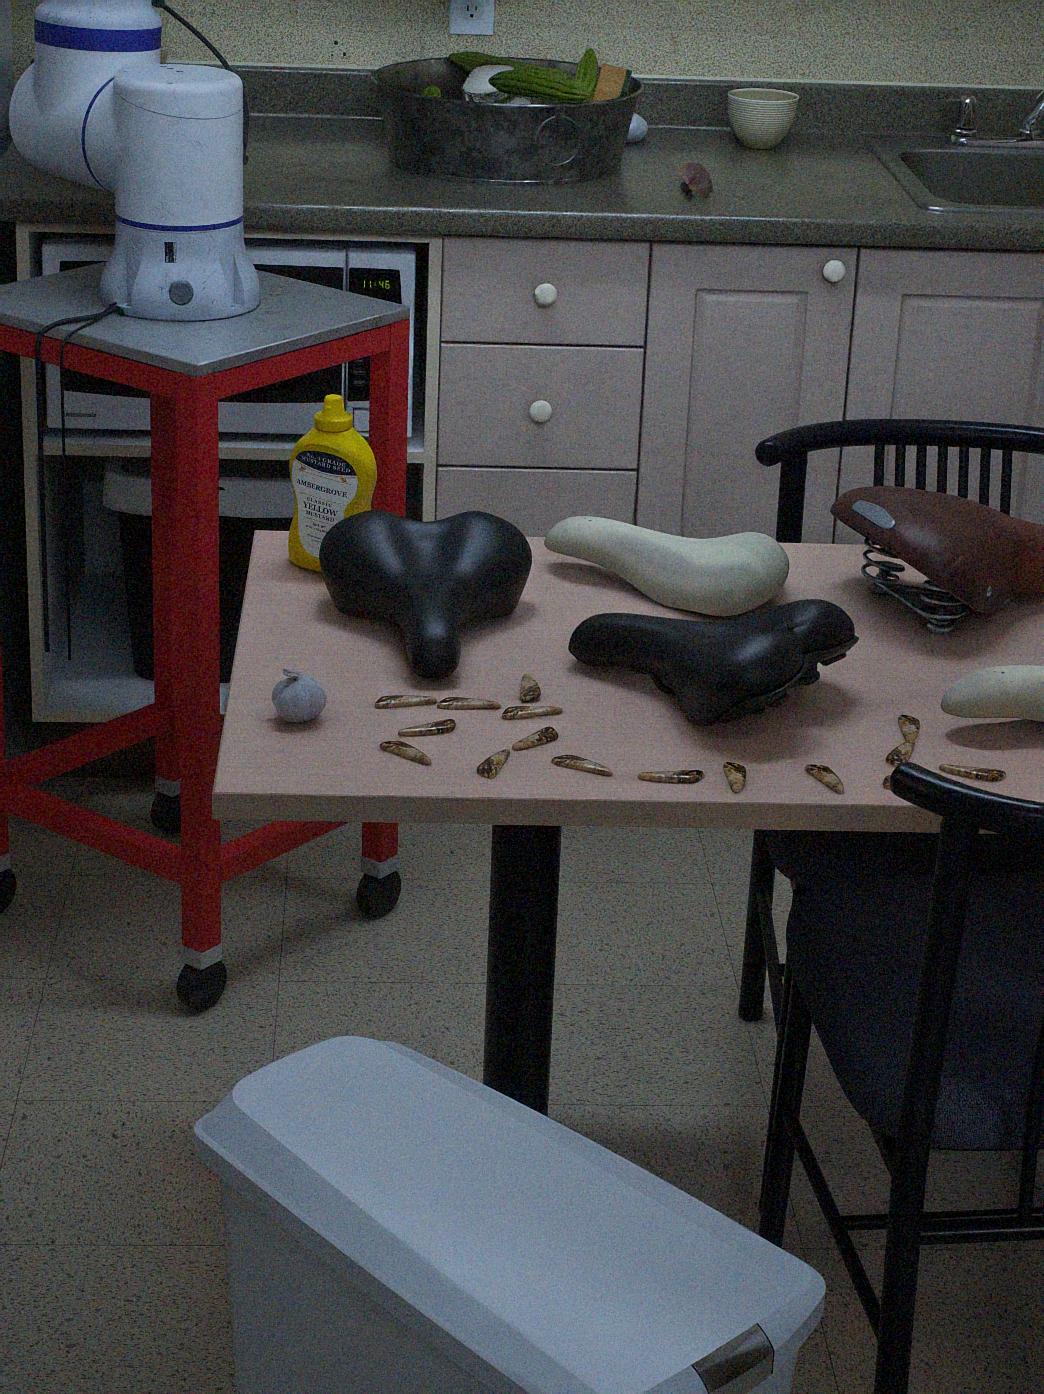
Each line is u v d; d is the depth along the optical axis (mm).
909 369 3846
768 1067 3408
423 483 3877
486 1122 2058
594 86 3881
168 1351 2821
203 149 3263
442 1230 1930
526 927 2794
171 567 3793
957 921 2329
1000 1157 3233
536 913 2790
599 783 2425
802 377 3842
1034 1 4258
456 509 3894
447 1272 1892
